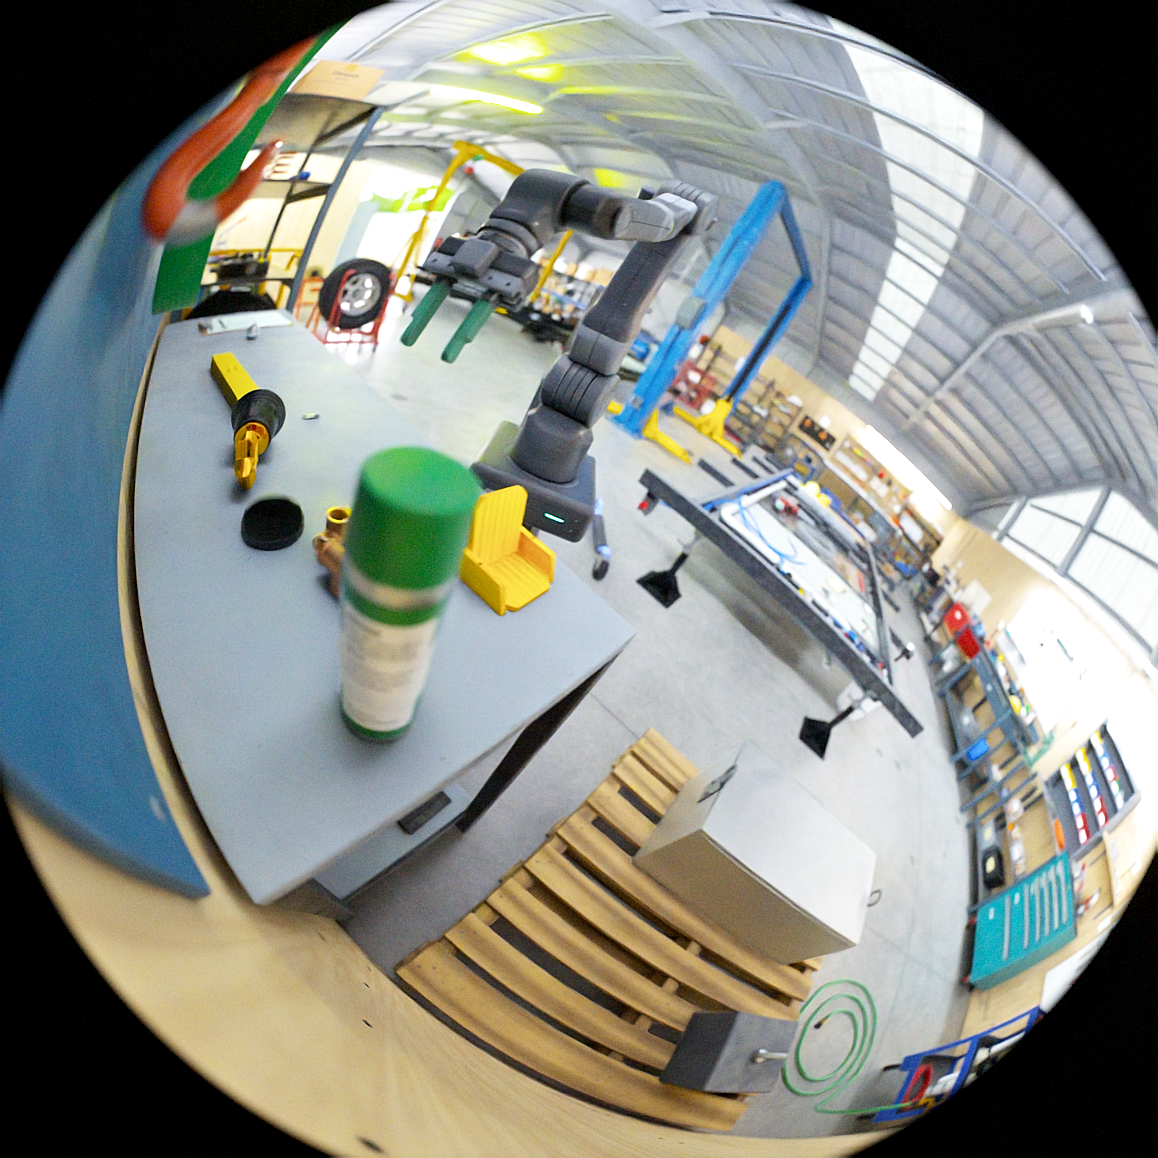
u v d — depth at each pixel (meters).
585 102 2.394
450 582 0.214
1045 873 0.816
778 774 1.079
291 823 0.199
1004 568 4.576
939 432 6.744
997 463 5.291
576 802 1.261
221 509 0.337
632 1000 0.674
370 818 0.236
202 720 0.203
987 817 2.193
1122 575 1.500
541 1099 0.229
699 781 1.192
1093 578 2.154
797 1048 0.624
